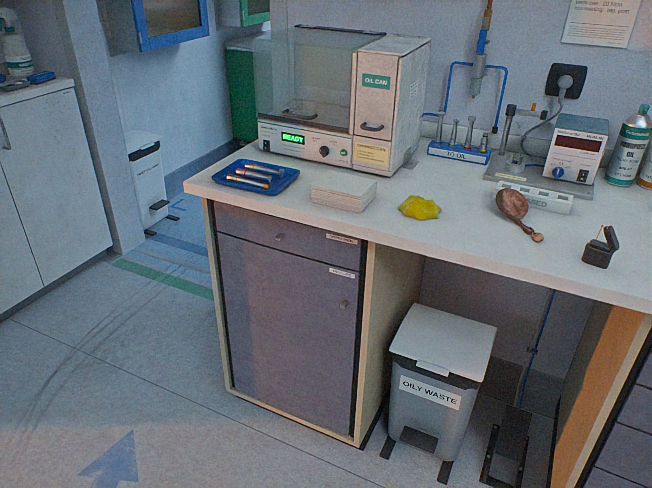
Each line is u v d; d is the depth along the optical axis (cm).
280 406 163.3
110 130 231.6
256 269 137.3
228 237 136.6
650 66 122.6
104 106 225.2
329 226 111.4
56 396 180.6
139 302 226.5
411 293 170.6
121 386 185.0
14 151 194.1
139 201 268.1
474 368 137.1
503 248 101.1
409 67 118.5
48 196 212.3
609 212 114.9
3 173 192.4
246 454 161.8
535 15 128.2
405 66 115.6
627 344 101.9
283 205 115.4
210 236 139.2
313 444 165.3
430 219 110.8
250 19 324.2
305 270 129.2
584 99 132.3
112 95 227.7
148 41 252.8
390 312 148.0
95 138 225.1
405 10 141.5
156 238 273.1
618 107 129.7
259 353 154.9
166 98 300.6
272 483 153.5
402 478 155.5
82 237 233.8
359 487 152.8
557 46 129.3
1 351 199.2
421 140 152.6
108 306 223.8
